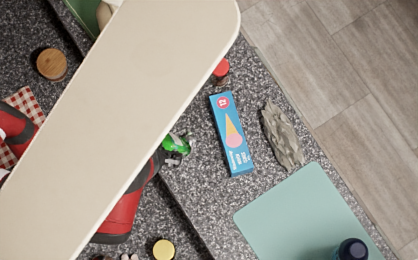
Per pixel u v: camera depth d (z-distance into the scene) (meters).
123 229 1.789
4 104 1.982
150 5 0.922
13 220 0.866
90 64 0.911
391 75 3.673
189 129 2.481
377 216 3.534
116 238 1.788
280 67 3.682
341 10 3.741
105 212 0.851
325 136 3.612
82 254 2.595
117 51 0.910
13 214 0.868
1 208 0.873
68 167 0.875
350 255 2.182
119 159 0.867
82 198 0.860
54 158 0.881
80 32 2.549
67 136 0.887
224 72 2.381
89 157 0.874
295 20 3.731
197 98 2.502
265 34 3.716
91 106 0.894
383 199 3.550
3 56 2.740
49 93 2.712
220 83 2.452
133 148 0.868
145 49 0.905
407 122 3.626
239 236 2.410
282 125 2.412
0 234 0.864
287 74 3.675
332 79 3.670
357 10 3.741
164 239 2.491
